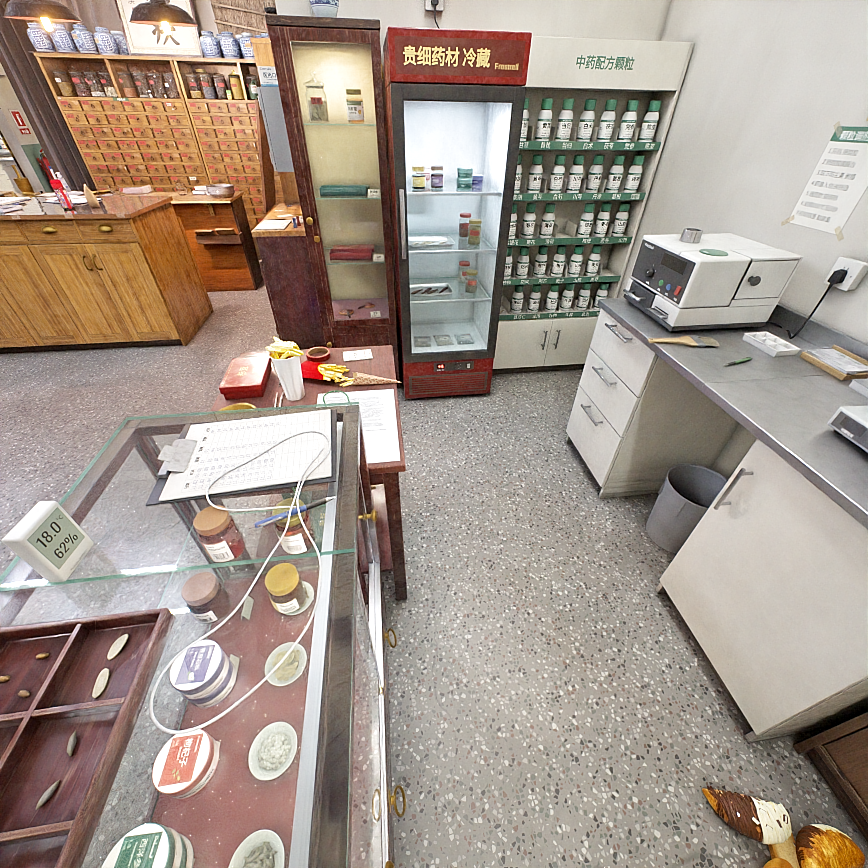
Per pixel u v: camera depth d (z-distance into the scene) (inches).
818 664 37.91
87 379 109.79
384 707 37.95
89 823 13.93
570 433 86.72
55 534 20.99
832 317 54.38
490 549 68.37
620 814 42.55
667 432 68.33
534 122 83.56
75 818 13.69
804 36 55.10
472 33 60.68
